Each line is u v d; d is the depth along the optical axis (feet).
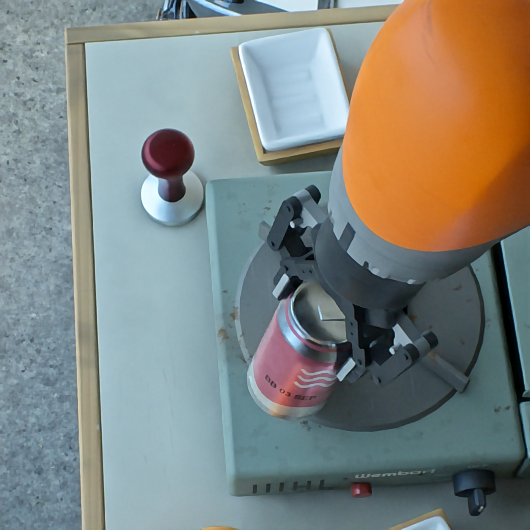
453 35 1.958
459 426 3.441
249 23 4.193
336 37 4.172
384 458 3.413
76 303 3.857
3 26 7.483
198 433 3.709
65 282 6.910
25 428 6.625
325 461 3.412
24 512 6.471
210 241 3.658
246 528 3.610
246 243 3.639
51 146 7.203
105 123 4.073
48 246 6.986
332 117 3.947
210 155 4.028
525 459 3.454
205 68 4.139
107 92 4.112
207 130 4.059
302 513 3.623
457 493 3.491
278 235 2.922
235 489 3.503
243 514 3.624
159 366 3.783
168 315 3.840
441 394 3.463
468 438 3.429
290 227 2.883
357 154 2.226
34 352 6.771
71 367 6.739
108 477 3.667
